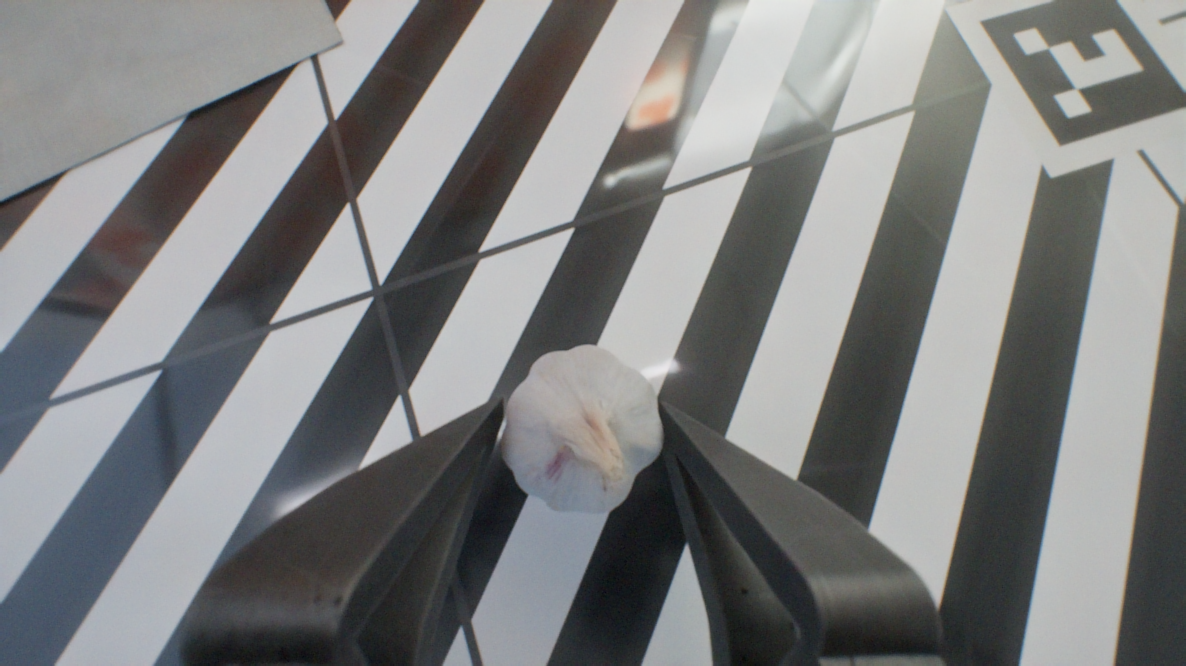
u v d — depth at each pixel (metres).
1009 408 0.145
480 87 0.173
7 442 0.139
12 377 0.144
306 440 0.140
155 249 0.155
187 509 0.135
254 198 0.160
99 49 0.173
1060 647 0.129
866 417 0.144
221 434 0.141
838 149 0.168
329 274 0.154
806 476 0.139
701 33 0.180
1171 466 0.141
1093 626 0.130
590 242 0.158
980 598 0.132
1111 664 0.128
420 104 0.171
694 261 0.156
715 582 0.090
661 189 0.163
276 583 0.052
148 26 0.175
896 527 0.136
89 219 0.158
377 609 0.081
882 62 0.178
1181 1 0.187
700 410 0.144
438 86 0.173
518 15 0.181
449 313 0.151
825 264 0.157
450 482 0.085
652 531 0.135
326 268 0.154
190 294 0.151
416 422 0.142
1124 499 0.139
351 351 0.147
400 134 0.167
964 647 0.128
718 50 0.178
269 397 0.143
